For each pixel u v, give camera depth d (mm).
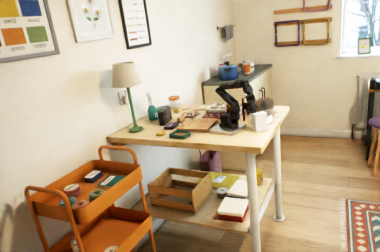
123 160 1967
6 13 1252
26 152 1371
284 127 3862
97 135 1754
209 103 2949
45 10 1409
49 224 1495
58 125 1515
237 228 1746
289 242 2062
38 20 1381
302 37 3417
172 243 2162
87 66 1664
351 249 1939
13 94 1306
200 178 2304
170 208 2000
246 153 1532
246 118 1879
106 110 1809
